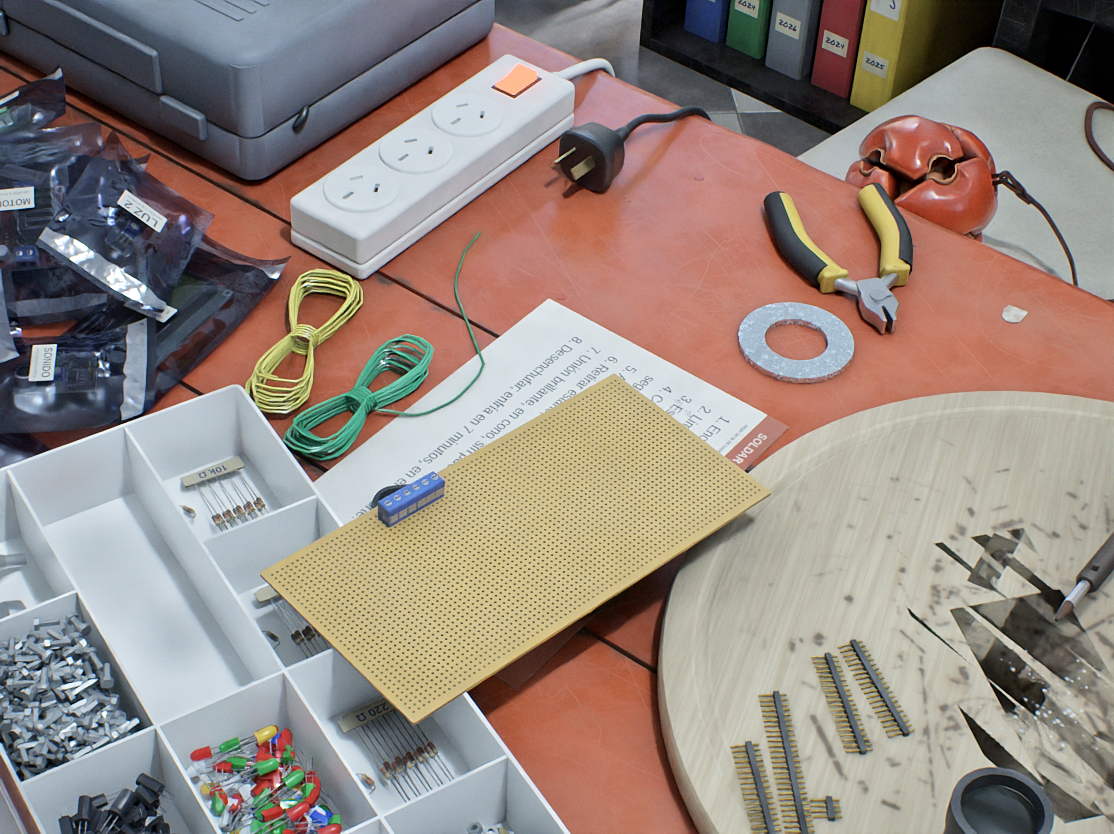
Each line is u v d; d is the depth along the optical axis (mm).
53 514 851
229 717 746
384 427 911
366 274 988
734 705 773
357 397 908
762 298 995
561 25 2567
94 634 771
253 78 996
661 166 1076
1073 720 775
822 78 2441
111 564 840
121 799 709
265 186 1047
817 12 2411
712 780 745
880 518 854
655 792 764
